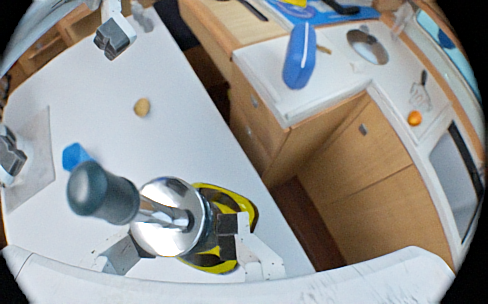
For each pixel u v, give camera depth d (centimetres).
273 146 58.5
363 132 62.6
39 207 46.0
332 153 84.9
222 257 9.7
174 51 66.4
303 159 96.1
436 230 42.7
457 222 45.3
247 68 50.5
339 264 115.7
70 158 45.2
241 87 59.9
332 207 102.3
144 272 43.0
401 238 59.7
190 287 5.8
